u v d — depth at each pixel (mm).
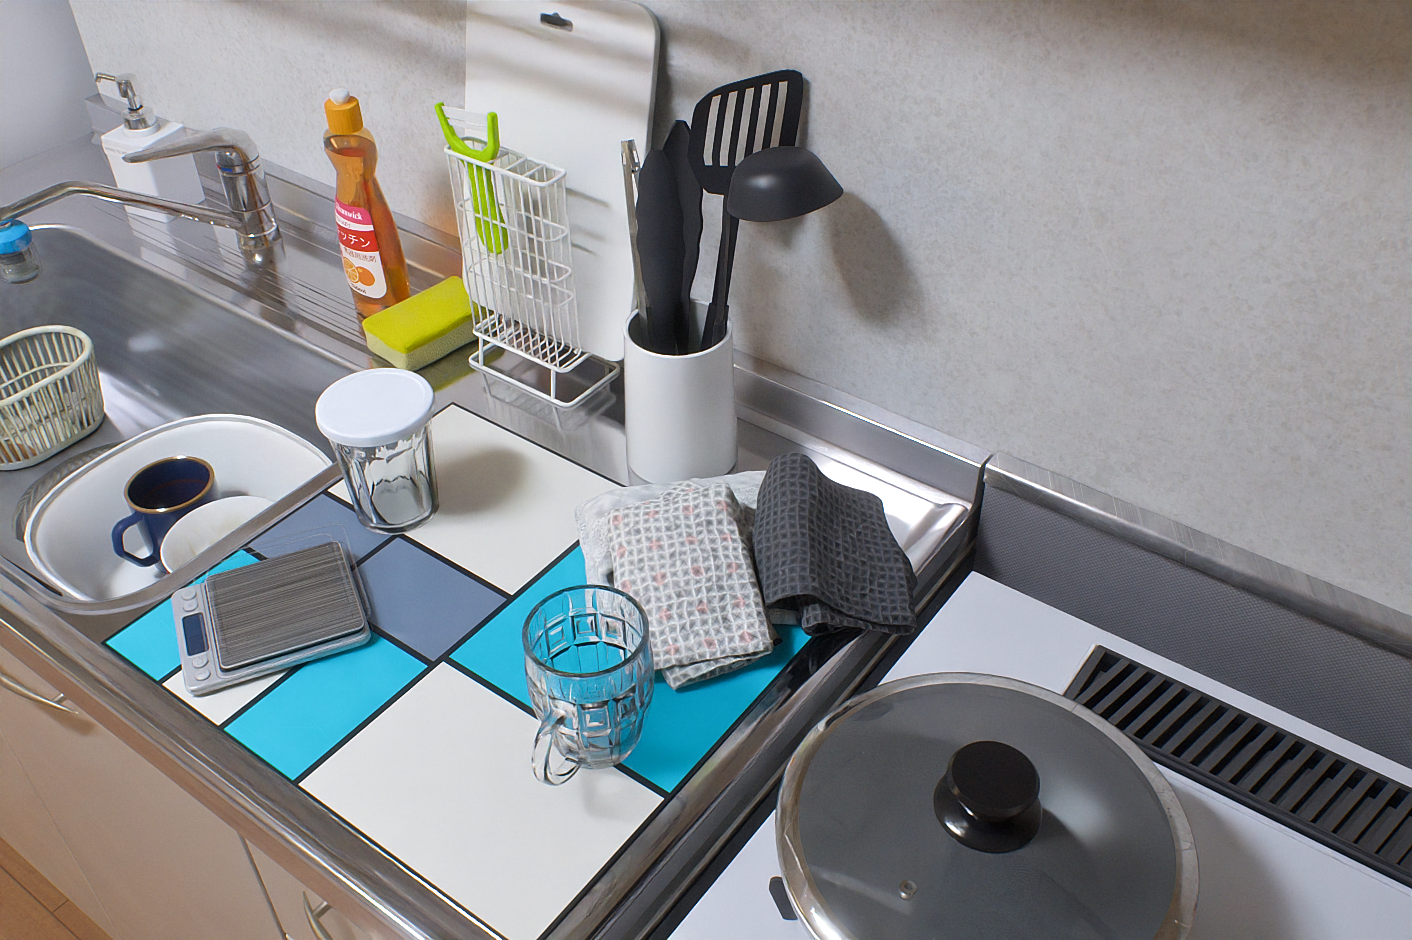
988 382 983
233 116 1422
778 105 963
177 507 1197
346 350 1225
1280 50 730
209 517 1209
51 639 935
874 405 1065
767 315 1087
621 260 1083
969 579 968
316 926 844
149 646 932
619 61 1012
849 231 986
